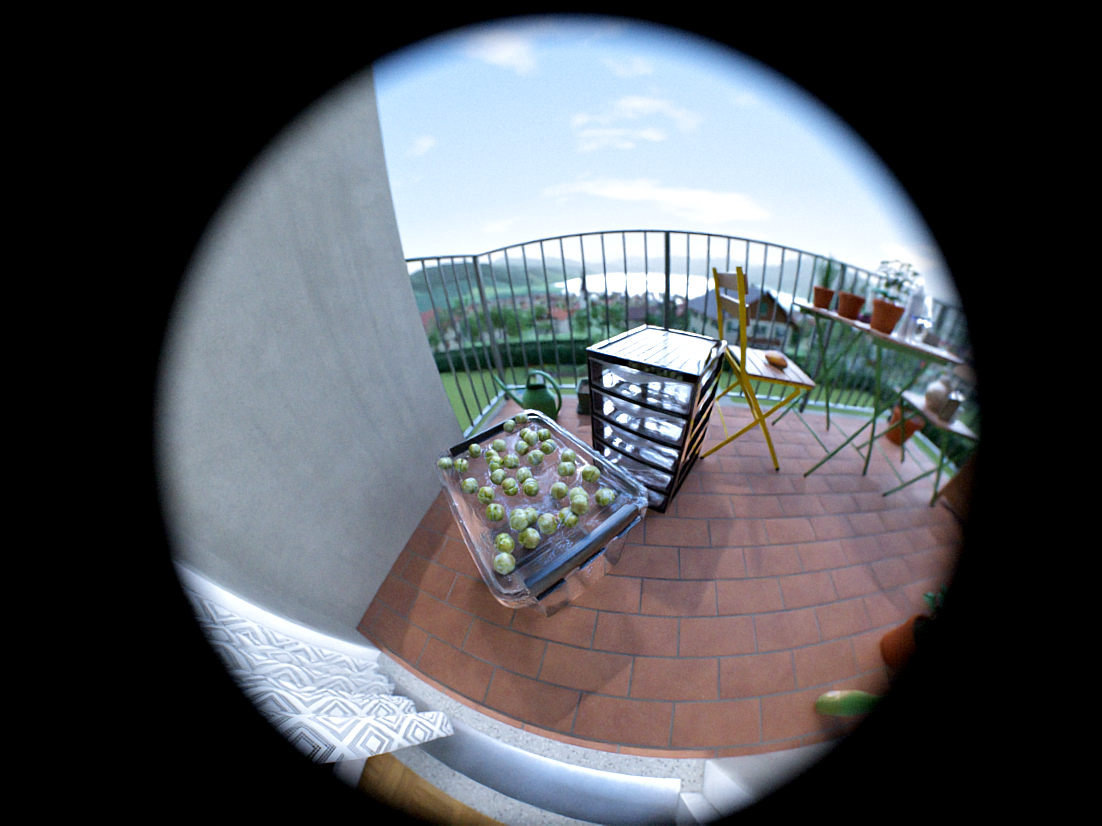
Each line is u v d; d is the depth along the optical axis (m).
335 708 0.146
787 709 0.217
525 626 0.554
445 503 0.965
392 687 0.333
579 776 0.211
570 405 1.516
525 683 0.416
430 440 0.961
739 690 0.305
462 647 0.494
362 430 0.625
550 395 1.308
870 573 0.369
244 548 0.230
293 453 0.392
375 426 0.678
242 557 0.219
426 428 0.934
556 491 0.456
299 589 0.343
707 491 0.863
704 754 0.206
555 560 0.376
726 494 0.832
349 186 0.346
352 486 0.583
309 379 0.428
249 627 0.132
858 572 0.396
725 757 0.185
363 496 0.623
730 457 0.986
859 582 0.370
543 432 0.617
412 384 0.836
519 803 0.157
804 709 0.197
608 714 0.336
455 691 0.384
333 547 0.485
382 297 0.622
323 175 0.258
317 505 0.454
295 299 0.338
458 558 0.747
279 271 0.272
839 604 0.358
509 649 0.496
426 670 0.420
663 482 0.940
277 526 0.326
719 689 0.326
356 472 0.601
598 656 0.468
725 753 0.192
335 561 0.481
